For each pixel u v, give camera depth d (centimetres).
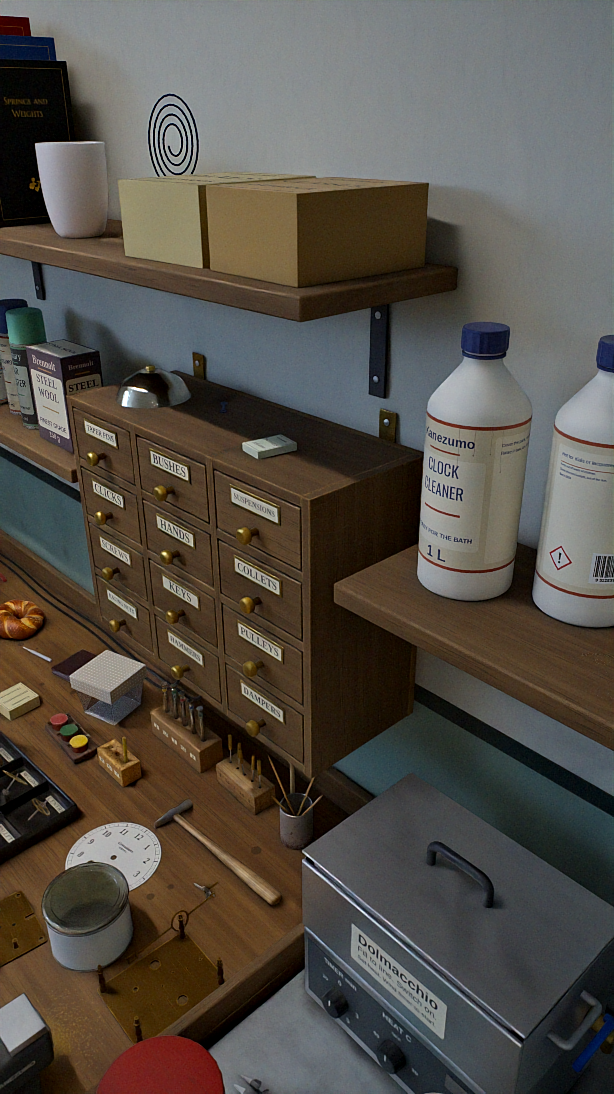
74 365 122.5
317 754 96.1
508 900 81.4
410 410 91.8
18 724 142.2
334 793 124.1
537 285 75.7
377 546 90.8
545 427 79.8
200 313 114.6
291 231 70.2
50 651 161.6
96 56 113.6
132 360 131.6
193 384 116.3
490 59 72.3
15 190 113.8
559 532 69.4
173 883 112.4
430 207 81.6
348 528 86.4
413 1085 84.9
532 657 67.9
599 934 77.9
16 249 103.1
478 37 72.4
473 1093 77.2
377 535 90.1
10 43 111.5
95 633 166.0
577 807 91.9
